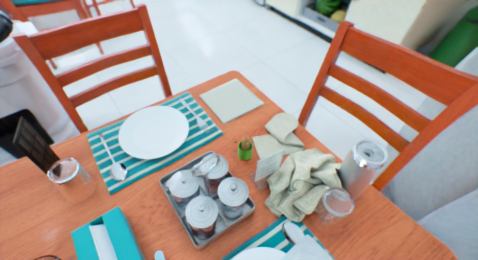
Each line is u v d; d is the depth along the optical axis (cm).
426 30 199.7
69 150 72.7
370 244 56.6
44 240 57.7
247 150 68.9
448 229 94.2
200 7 288.4
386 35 191.3
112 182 65.9
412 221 59.9
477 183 80.4
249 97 85.3
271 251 53.4
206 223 51.3
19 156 105.2
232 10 283.6
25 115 100.5
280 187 61.0
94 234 52.3
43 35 84.0
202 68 218.8
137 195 63.9
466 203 82.6
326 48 235.9
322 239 57.1
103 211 61.4
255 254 53.2
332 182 60.2
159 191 64.5
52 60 213.5
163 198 63.3
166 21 269.0
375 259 54.8
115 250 50.3
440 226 94.4
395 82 205.1
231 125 78.2
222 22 267.4
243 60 225.7
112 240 51.4
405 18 178.3
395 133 86.0
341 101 97.8
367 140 54.5
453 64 196.1
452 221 90.5
